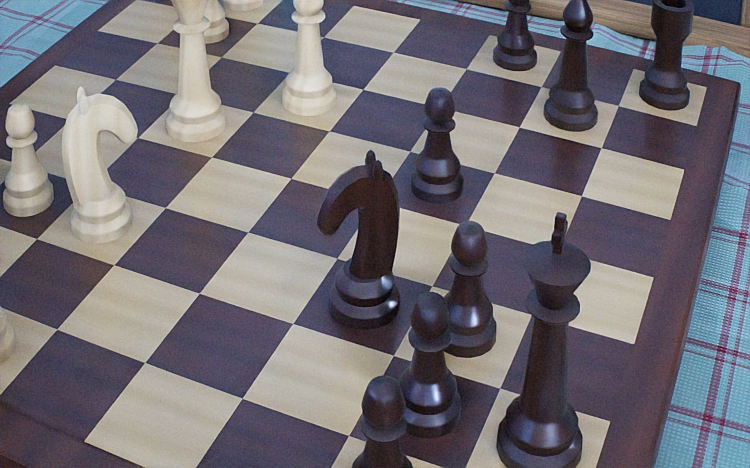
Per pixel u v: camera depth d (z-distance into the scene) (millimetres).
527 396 327
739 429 363
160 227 425
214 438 340
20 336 374
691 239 425
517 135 481
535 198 444
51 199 436
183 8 454
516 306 392
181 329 379
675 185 453
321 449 338
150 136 476
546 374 321
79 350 369
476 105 500
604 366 368
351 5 579
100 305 388
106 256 410
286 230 424
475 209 437
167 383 358
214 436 341
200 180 450
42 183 430
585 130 485
